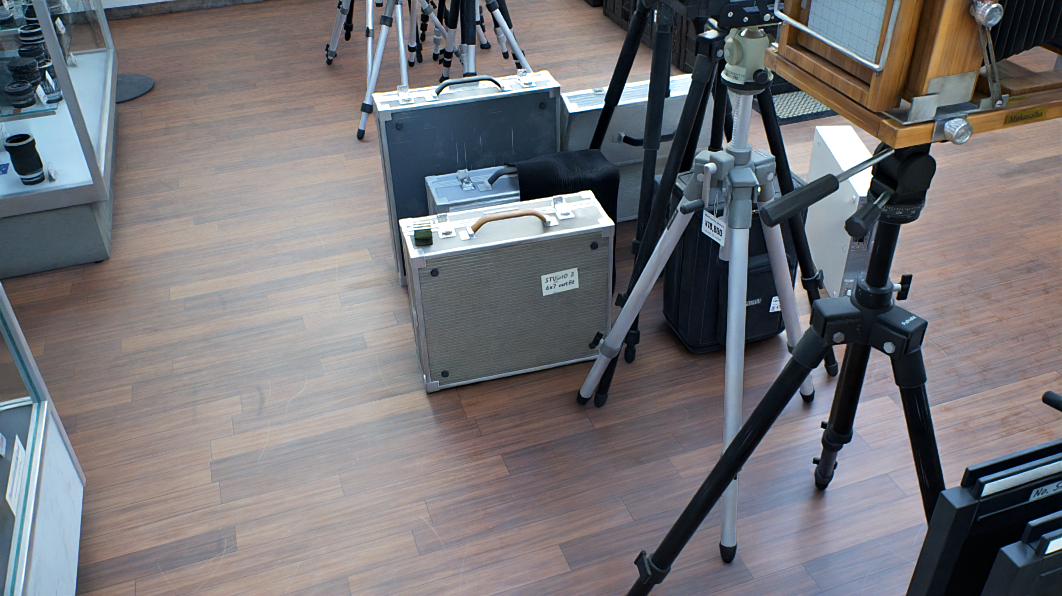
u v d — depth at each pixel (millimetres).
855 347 1210
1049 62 3747
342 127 3385
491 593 1659
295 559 1734
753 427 1263
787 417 2026
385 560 1727
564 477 1892
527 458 1941
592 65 3848
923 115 872
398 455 1958
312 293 2480
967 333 2261
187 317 2401
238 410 2091
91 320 2401
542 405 2079
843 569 1684
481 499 1848
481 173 2259
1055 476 479
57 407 2115
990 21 816
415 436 2005
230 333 2338
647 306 2390
